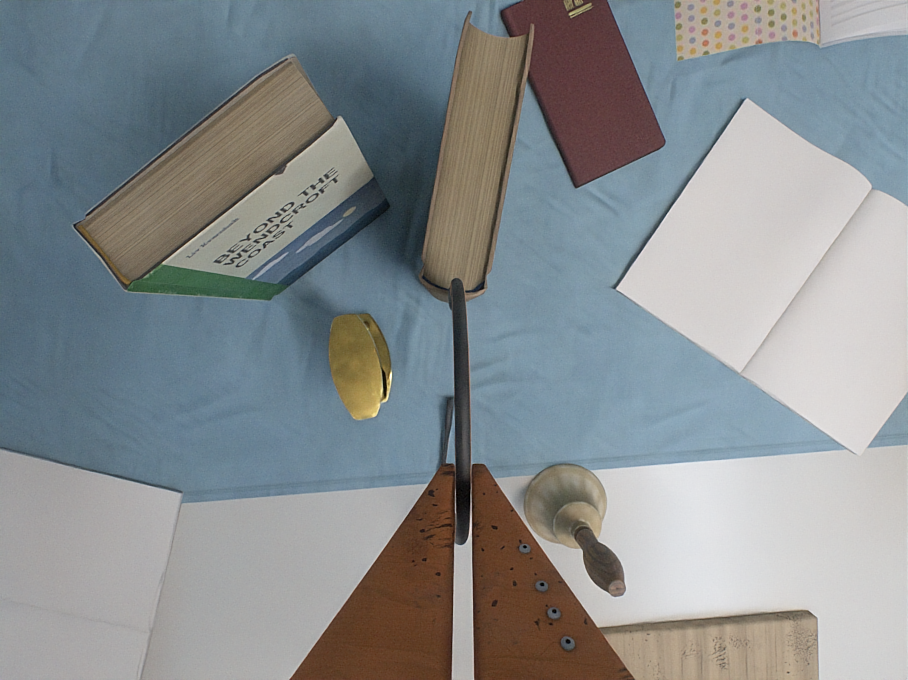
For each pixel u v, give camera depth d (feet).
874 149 1.619
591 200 1.619
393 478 1.683
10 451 1.647
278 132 0.890
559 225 1.624
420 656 0.338
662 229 1.607
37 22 1.551
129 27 1.556
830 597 1.743
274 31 1.563
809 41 1.540
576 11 1.545
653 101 1.597
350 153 1.018
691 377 1.670
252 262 1.195
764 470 1.703
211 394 1.652
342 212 1.320
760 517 1.716
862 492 1.714
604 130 1.575
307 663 0.336
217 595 1.710
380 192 1.396
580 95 1.565
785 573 1.734
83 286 1.618
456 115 0.912
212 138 0.888
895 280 1.625
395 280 1.630
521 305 1.643
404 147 1.597
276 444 1.668
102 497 1.652
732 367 1.652
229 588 1.709
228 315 1.632
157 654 1.724
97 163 1.587
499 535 0.433
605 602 1.733
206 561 1.700
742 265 1.611
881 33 1.529
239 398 1.654
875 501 1.717
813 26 1.546
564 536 1.517
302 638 1.727
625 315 1.651
